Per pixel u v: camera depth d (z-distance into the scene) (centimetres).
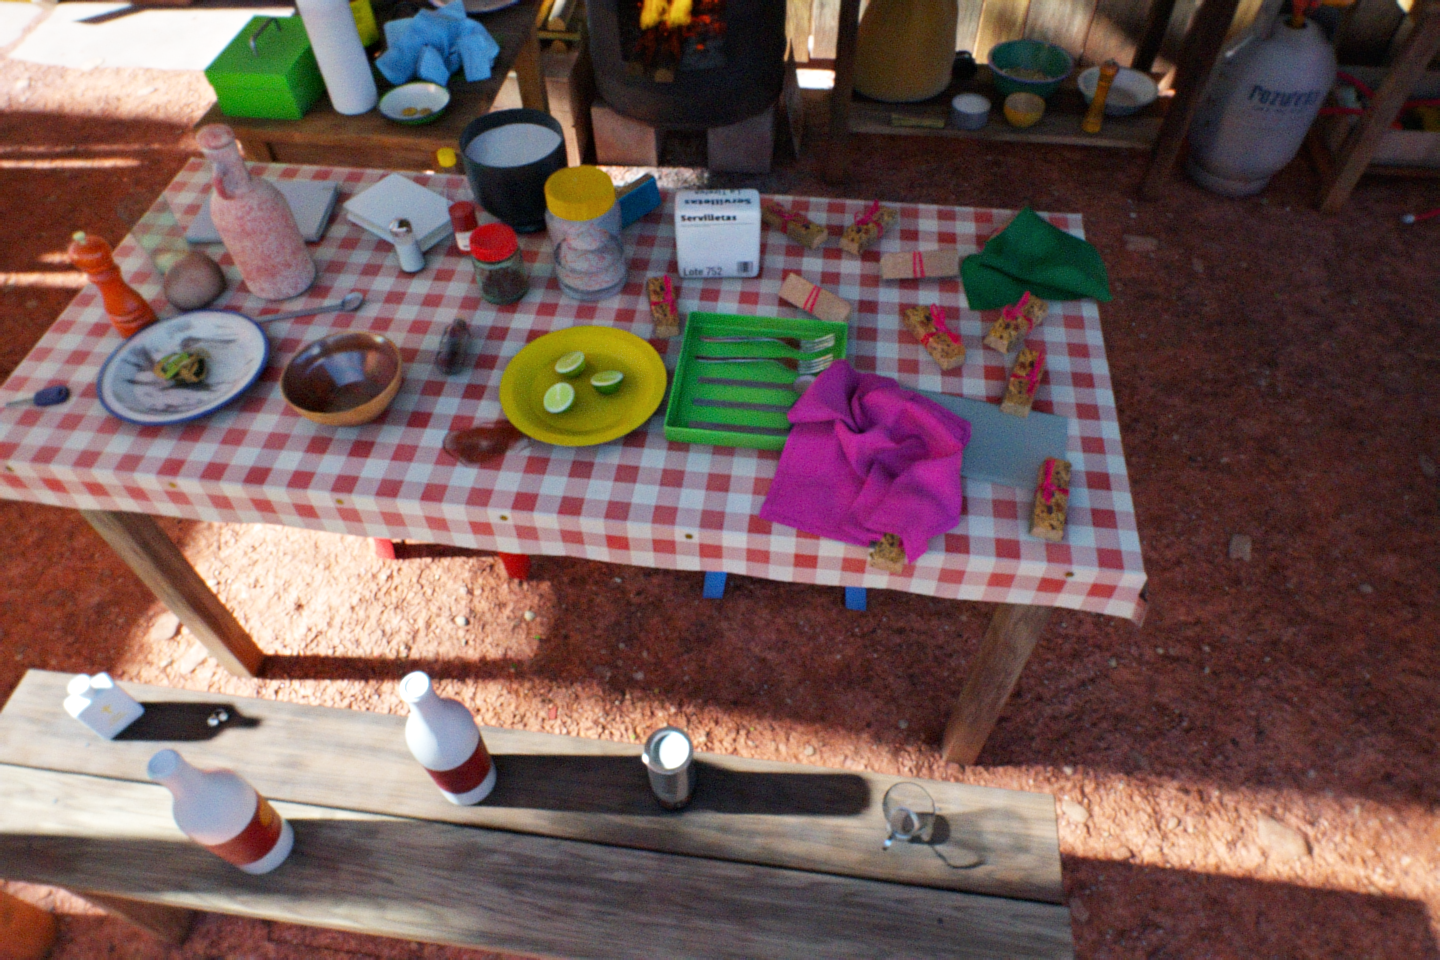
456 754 113.2
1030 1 300.2
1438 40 232.6
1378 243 263.9
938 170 290.2
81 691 124.9
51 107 322.4
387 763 129.6
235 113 176.9
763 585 197.7
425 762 113.4
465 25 185.7
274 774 129.0
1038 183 284.8
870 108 282.7
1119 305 250.0
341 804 126.2
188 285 140.2
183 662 188.9
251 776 128.8
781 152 297.8
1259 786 170.0
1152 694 181.3
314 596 198.4
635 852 121.6
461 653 189.5
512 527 121.0
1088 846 163.8
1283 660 185.3
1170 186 282.3
